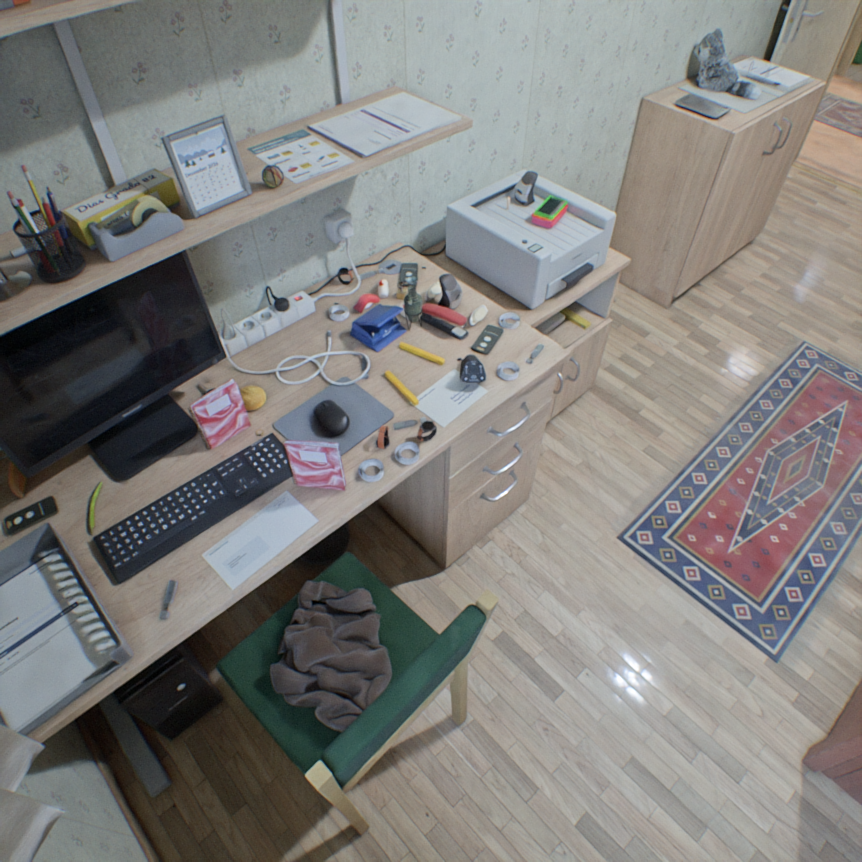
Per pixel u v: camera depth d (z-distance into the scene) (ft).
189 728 5.545
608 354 8.747
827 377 8.442
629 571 6.574
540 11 5.742
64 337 3.684
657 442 7.714
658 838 4.967
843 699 5.663
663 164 8.128
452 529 5.943
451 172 6.252
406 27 4.865
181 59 3.859
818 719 5.553
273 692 4.355
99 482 4.378
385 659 4.298
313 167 4.139
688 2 7.284
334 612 4.633
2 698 3.362
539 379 5.116
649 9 6.850
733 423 7.893
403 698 3.090
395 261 6.078
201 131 3.544
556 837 4.989
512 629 6.169
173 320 4.183
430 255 6.558
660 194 8.411
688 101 7.626
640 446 7.673
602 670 5.895
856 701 5.278
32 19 2.454
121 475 4.370
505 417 5.252
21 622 3.659
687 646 6.035
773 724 5.537
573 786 5.240
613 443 7.710
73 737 5.072
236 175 3.804
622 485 7.295
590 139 7.604
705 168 7.712
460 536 6.215
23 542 3.856
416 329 5.432
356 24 4.553
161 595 3.821
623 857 4.884
